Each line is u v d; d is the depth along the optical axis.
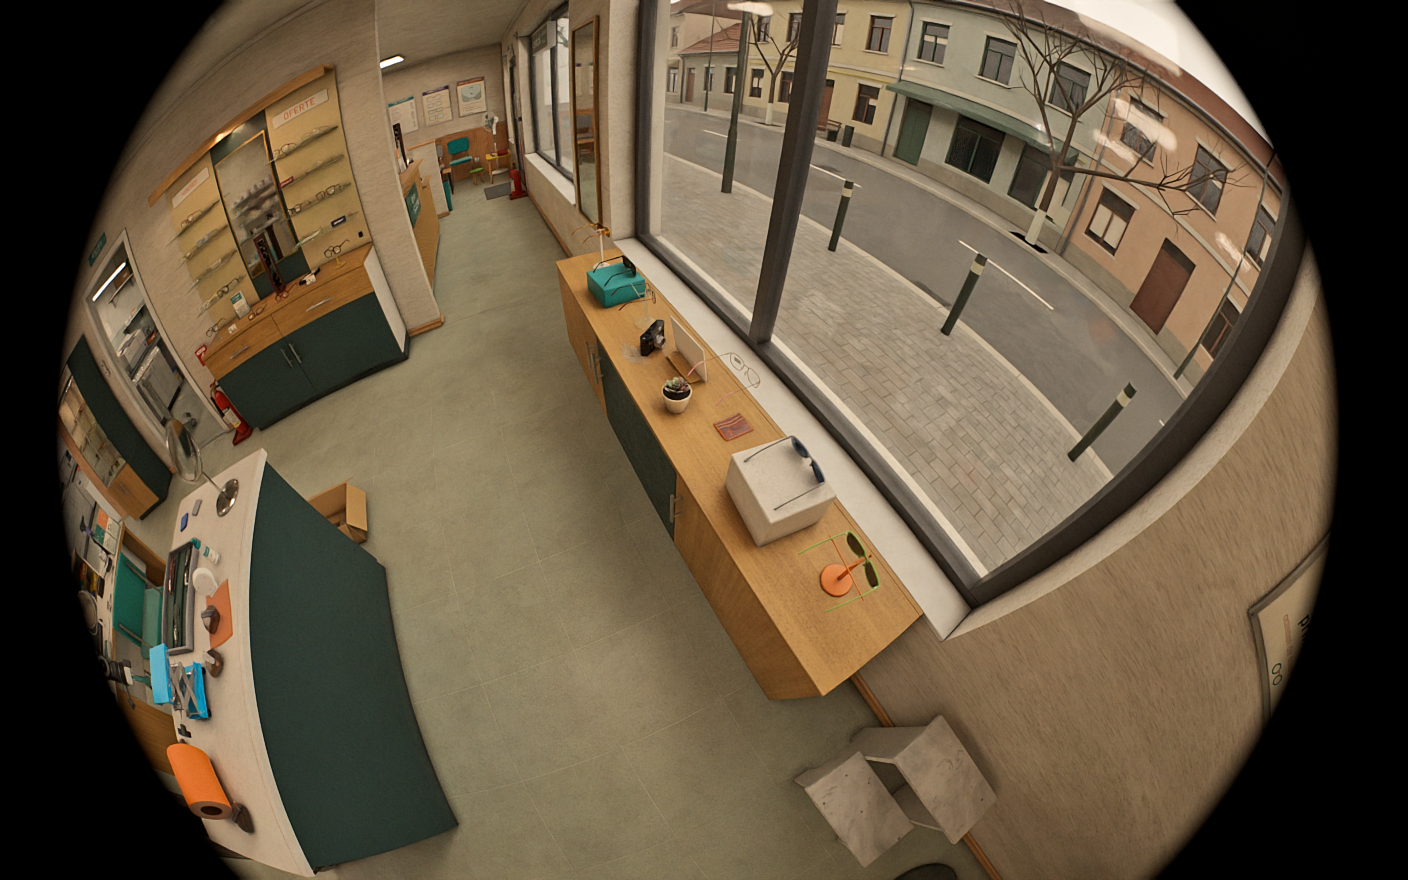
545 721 1.068
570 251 3.078
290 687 0.449
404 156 2.117
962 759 0.640
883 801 0.744
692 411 1.210
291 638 0.552
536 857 0.700
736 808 0.913
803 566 0.909
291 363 1.573
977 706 0.682
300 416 1.801
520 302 2.644
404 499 1.559
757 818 0.885
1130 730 0.251
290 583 0.651
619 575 1.467
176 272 0.668
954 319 2.698
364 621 0.969
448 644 1.185
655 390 1.257
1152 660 0.253
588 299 1.587
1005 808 0.544
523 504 1.626
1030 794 0.468
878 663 1.068
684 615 1.384
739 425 1.178
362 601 1.017
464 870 0.577
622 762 1.006
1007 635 0.589
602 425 1.947
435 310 2.348
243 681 0.299
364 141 1.258
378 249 1.793
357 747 0.558
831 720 1.129
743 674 1.248
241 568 0.460
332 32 0.575
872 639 0.788
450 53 3.513
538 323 2.477
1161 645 0.242
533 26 2.268
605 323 1.478
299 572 0.716
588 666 1.224
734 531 0.962
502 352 2.270
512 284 2.817
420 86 3.691
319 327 1.589
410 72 3.371
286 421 1.758
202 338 1.098
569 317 1.944
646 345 1.327
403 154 2.098
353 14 0.573
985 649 0.651
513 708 1.078
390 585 1.283
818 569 0.905
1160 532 0.274
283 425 1.734
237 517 0.534
